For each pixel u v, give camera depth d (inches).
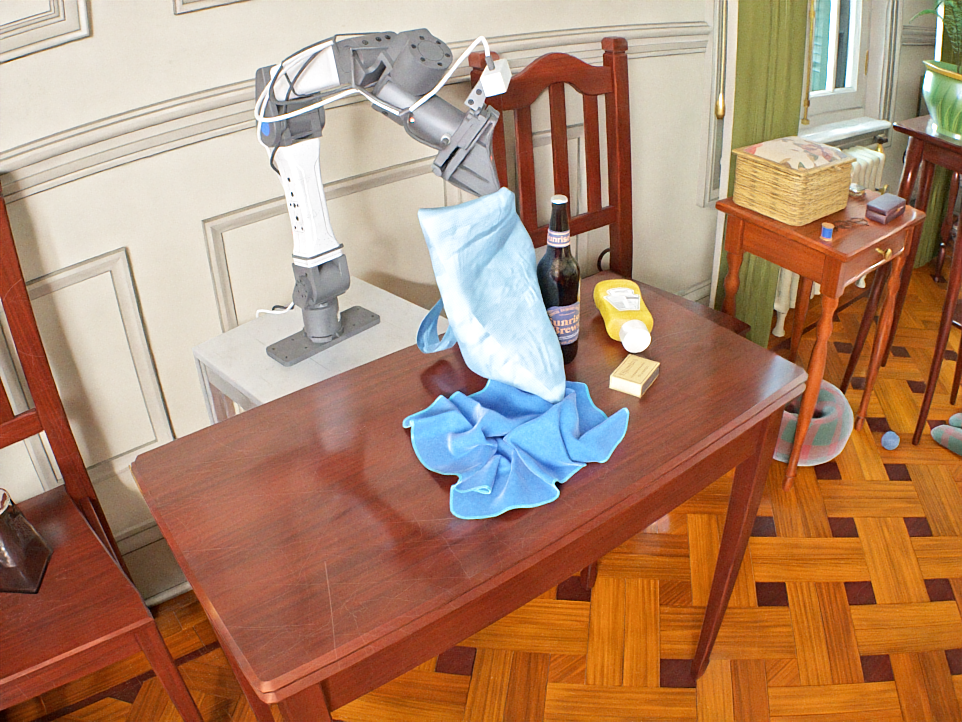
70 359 52.99
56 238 48.61
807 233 63.54
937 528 69.21
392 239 66.89
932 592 62.13
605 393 41.15
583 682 58.50
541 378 37.96
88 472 57.30
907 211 69.42
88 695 56.07
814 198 64.39
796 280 99.94
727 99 70.51
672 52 76.80
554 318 41.75
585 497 34.36
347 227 63.63
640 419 39.09
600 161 77.93
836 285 62.81
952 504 71.92
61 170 46.26
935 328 103.97
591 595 66.47
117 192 50.21
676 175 86.20
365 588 30.17
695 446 37.15
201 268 57.06
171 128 50.10
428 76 33.59
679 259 93.05
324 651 27.42
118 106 47.44
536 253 78.00
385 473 36.23
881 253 66.20
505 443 36.67
